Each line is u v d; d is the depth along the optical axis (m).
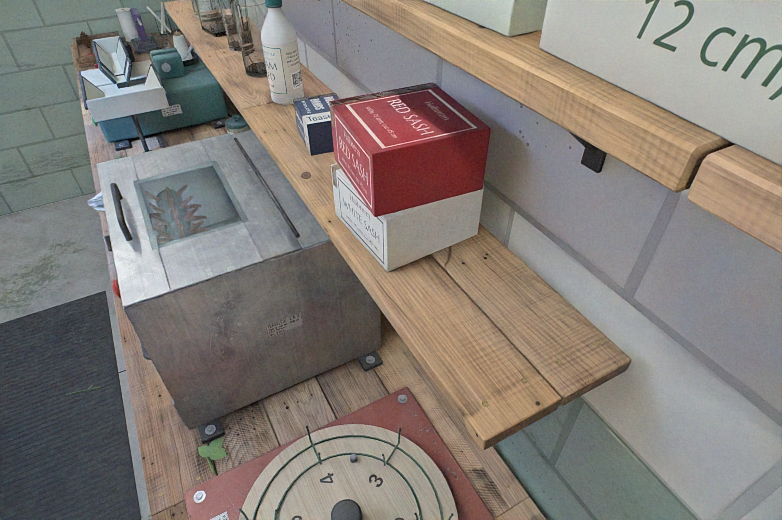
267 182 0.984
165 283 0.762
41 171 2.991
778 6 0.167
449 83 0.716
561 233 0.609
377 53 0.884
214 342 0.856
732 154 0.189
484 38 0.291
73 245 2.814
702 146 0.195
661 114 0.215
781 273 0.394
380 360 1.085
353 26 0.934
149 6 2.761
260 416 0.998
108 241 0.926
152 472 0.912
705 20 0.190
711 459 0.518
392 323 0.595
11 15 2.503
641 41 0.217
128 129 1.820
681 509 0.581
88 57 2.416
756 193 0.178
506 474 0.907
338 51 1.036
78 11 2.623
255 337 0.897
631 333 0.560
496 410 0.489
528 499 0.874
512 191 0.668
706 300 0.461
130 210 0.906
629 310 0.551
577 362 0.532
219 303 0.810
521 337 0.558
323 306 0.937
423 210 0.607
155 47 2.575
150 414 1.002
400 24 0.356
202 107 1.902
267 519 0.791
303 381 1.060
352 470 0.850
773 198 0.173
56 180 3.060
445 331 0.565
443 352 0.543
